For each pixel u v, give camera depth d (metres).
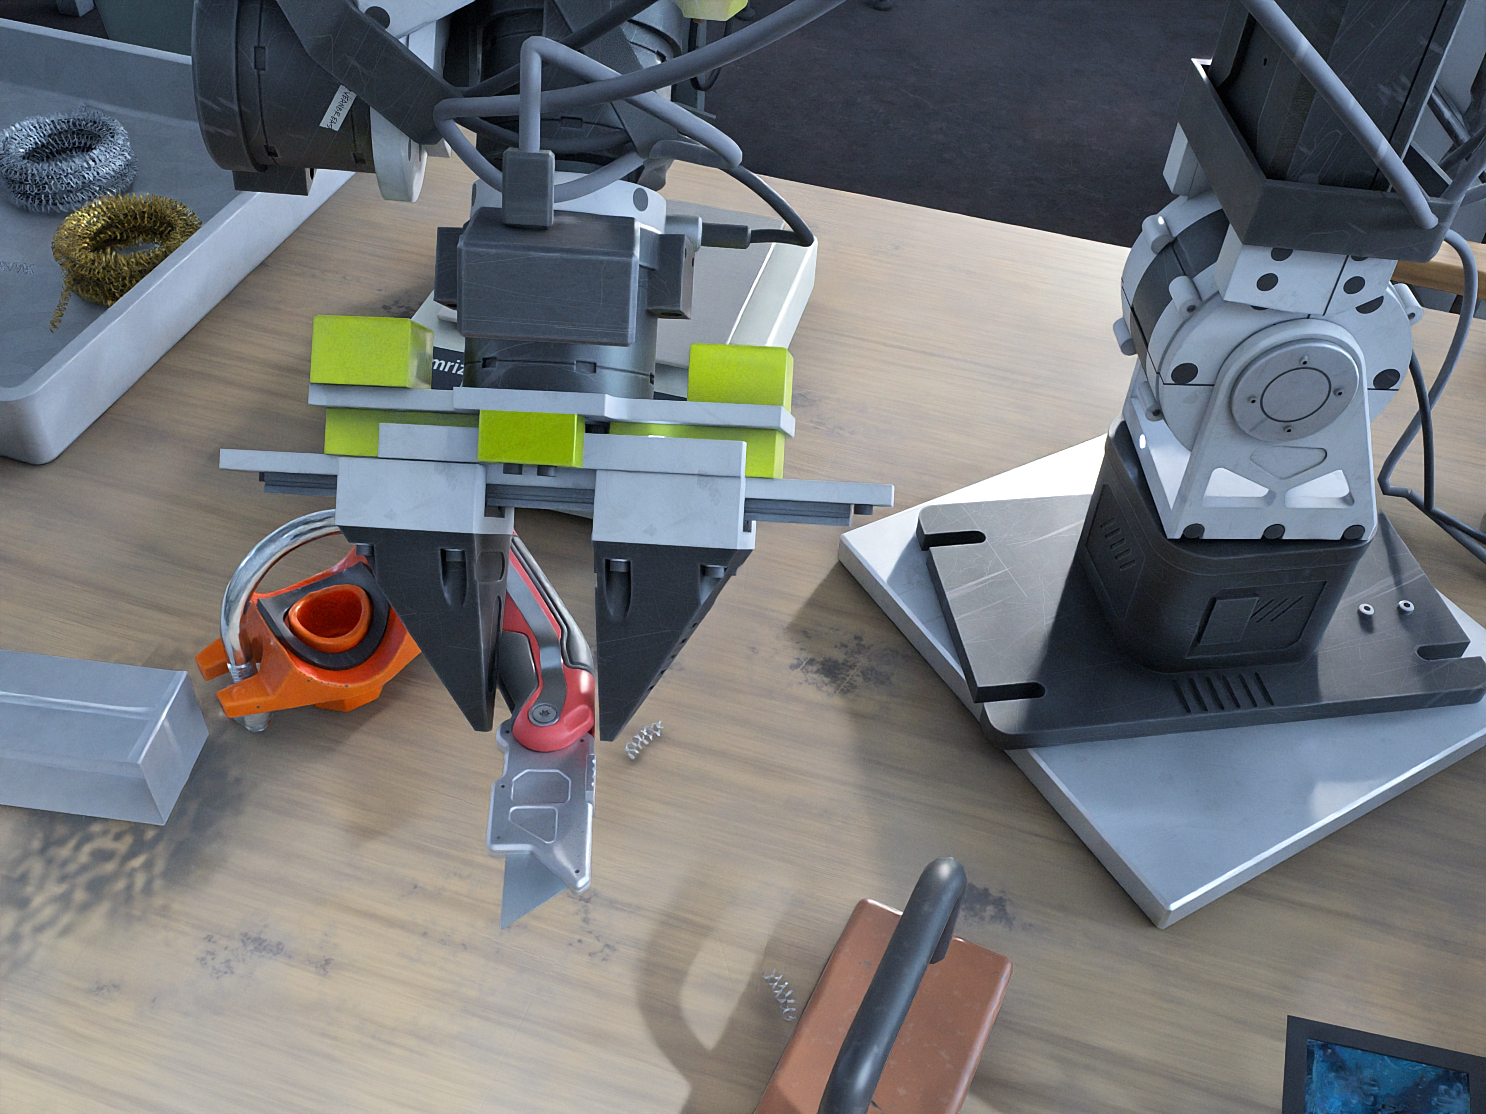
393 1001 0.475
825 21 3.070
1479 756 0.572
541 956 0.490
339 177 0.829
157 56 0.848
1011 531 0.615
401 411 0.424
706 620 0.605
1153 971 0.497
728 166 0.363
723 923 0.502
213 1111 0.446
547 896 0.391
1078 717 0.543
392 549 0.420
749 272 0.706
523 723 0.424
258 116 0.399
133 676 0.519
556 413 0.398
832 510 0.416
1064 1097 0.462
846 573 0.629
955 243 0.825
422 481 0.415
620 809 0.534
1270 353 0.457
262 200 0.760
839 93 2.836
